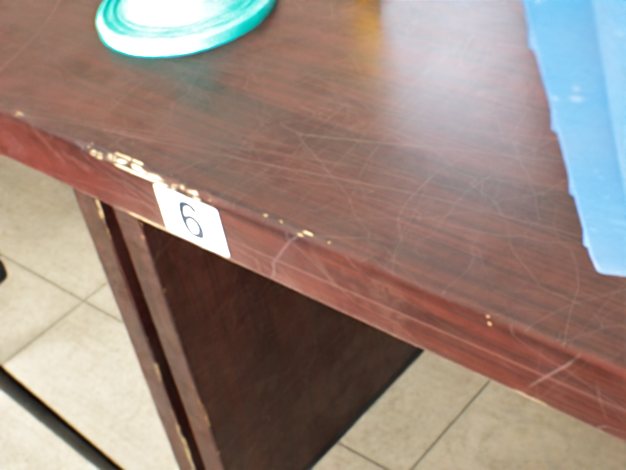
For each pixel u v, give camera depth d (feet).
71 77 1.839
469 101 1.578
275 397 3.900
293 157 1.540
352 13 1.853
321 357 4.048
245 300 3.592
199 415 3.647
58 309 5.259
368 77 1.678
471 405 4.356
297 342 3.898
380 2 1.867
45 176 6.215
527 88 1.580
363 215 1.409
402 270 1.311
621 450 4.064
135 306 3.489
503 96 1.574
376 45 1.752
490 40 1.705
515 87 1.587
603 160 0.188
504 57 1.658
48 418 3.431
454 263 1.306
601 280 1.241
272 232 1.434
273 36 1.835
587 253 1.281
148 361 3.673
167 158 1.592
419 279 1.294
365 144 1.536
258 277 3.607
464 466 4.125
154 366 3.663
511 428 4.231
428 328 1.320
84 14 2.026
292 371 3.931
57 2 2.088
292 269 1.455
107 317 5.152
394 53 1.723
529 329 1.202
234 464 3.836
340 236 1.382
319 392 4.113
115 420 4.616
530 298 1.237
